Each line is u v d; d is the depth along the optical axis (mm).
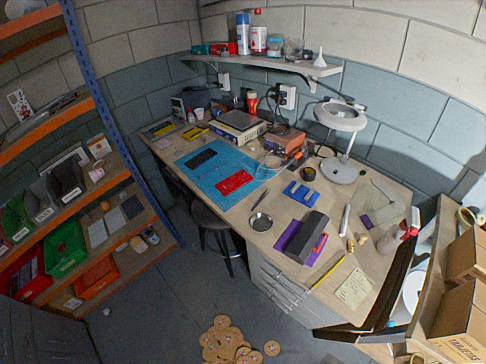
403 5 321
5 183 526
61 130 706
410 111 509
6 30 177
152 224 1364
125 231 931
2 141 397
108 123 602
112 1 549
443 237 410
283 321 963
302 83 779
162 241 1277
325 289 428
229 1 728
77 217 976
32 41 380
